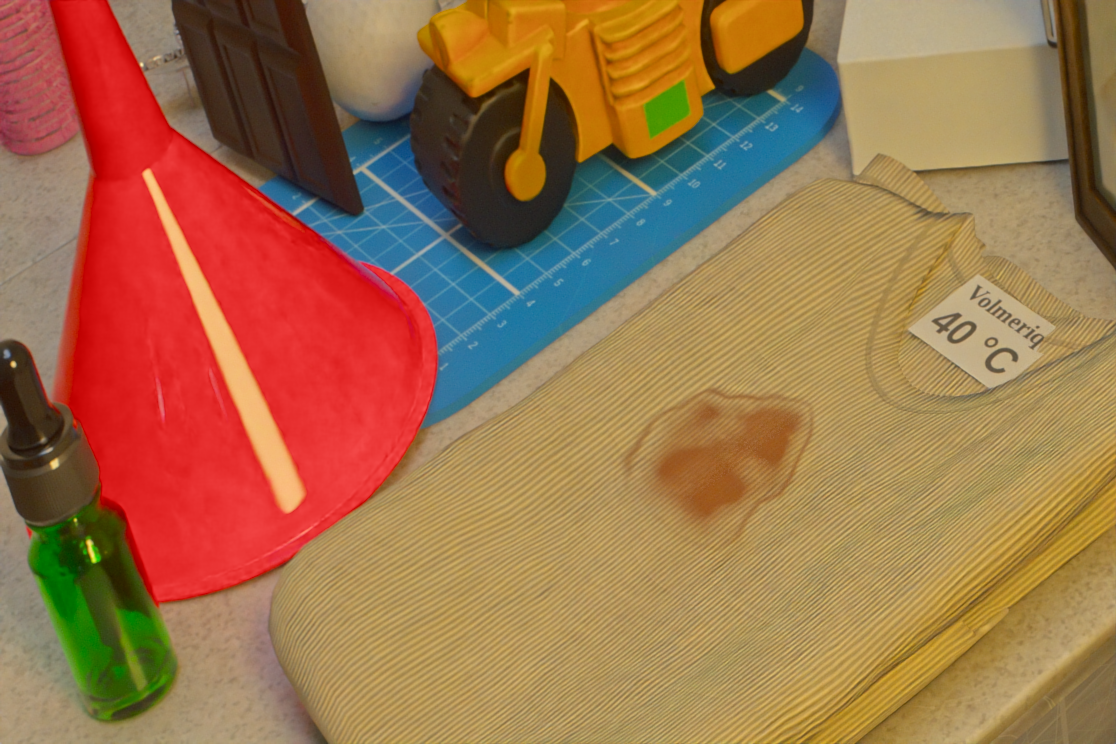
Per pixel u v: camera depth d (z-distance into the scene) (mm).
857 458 609
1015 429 601
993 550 570
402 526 605
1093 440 585
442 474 617
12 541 673
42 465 581
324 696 580
